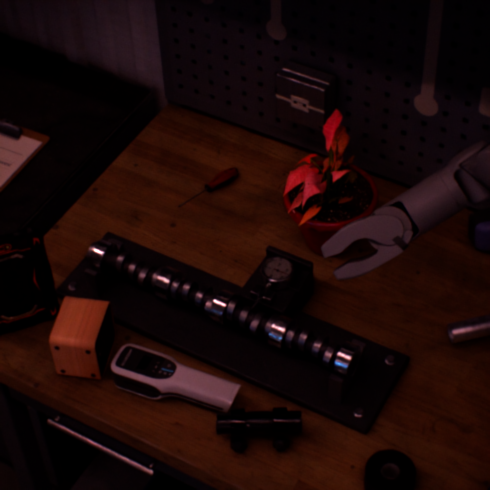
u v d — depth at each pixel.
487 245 2.073
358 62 2.055
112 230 2.170
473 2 1.842
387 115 2.105
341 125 2.069
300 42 2.095
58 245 2.149
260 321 1.893
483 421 1.852
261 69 2.270
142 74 2.457
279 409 1.809
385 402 1.883
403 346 1.960
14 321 1.992
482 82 1.941
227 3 2.124
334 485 1.781
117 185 2.253
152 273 1.972
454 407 1.872
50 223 2.270
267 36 2.127
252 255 2.115
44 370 1.951
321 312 2.017
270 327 1.882
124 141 2.417
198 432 1.856
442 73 1.973
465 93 1.976
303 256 2.109
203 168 2.278
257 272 1.999
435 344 1.961
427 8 1.897
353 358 1.831
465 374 1.916
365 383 1.891
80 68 2.508
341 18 2.007
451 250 2.107
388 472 1.779
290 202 2.026
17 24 2.570
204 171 2.272
